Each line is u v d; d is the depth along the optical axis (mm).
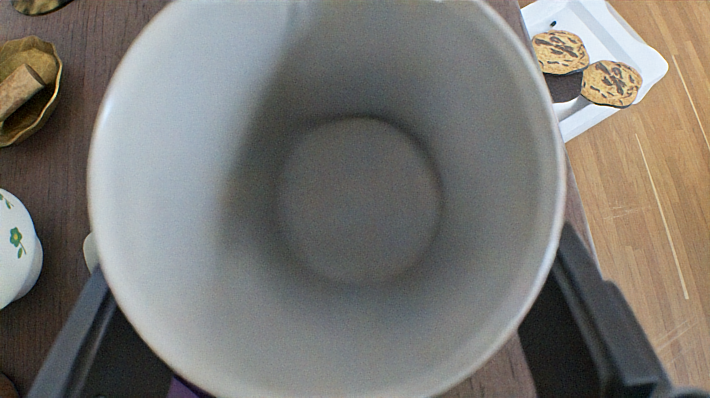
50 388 72
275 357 106
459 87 118
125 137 94
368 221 179
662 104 1211
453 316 107
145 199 104
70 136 371
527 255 85
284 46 122
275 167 172
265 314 127
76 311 85
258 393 86
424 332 111
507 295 85
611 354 71
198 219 127
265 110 146
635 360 70
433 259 158
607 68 1102
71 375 75
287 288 151
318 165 181
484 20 85
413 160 178
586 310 80
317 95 155
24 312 330
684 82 1222
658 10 1296
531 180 91
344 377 98
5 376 312
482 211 130
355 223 179
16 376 316
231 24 102
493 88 100
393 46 122
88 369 77
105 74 385
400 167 179
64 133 372
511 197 105
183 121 114
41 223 350
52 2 411
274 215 174
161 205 110
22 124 375
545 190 84
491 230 118
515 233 98
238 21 103
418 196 178
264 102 142
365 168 180
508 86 91
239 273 136
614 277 1099
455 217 155
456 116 133
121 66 89
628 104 1042
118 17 402
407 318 129
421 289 145
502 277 95
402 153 179
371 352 112
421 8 96
